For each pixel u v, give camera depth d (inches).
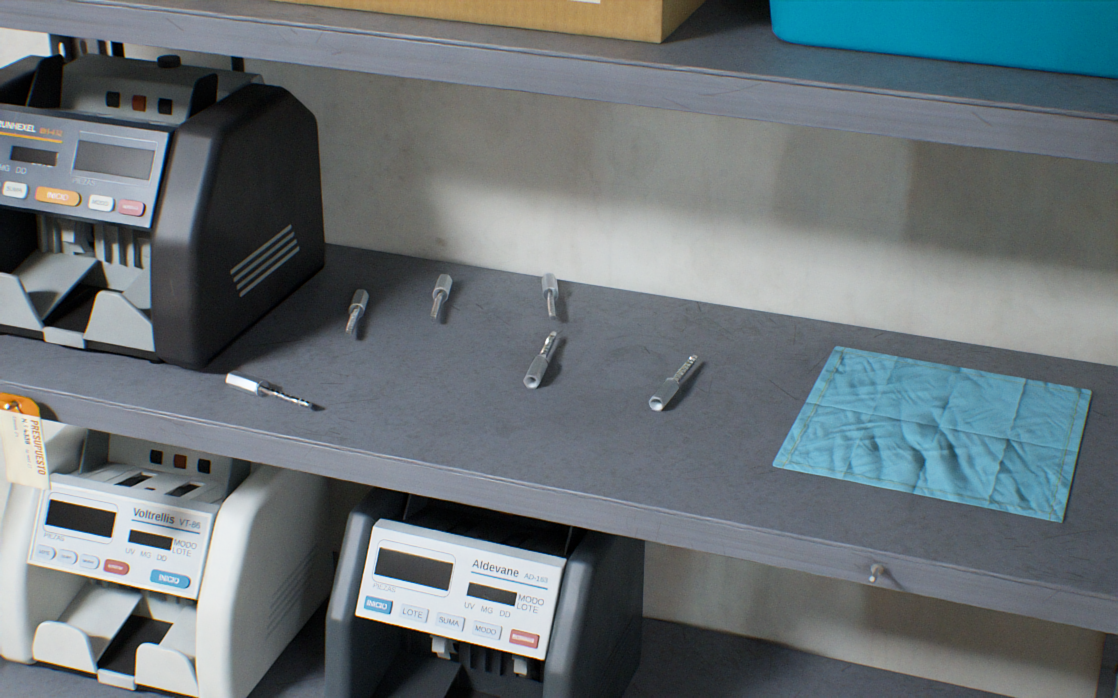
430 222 68.24
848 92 44.34
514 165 65.88
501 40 47.51
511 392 58.33
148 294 61.24
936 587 49.71
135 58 69.68
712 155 62.93
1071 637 66.38
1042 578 48.65
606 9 47.35
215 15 49.76
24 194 58.89
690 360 59.60
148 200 57.64
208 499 66.78
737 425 56.42
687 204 64.11
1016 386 58.92
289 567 68.31
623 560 63.47
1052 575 48.79
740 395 58.29
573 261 66.79
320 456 55.42
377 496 63.86
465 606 61.17
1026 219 59.95
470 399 57.85
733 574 70.48
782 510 51.76
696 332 62.60
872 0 45.77
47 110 59.68
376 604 62.07
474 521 65.06
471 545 61.54
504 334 62.31
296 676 68.48
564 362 60.36
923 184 60.68
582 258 66.60
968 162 59.79
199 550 64.72
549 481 53.14
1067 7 44.11
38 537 66.59
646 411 57.22
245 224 59.65
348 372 59.53
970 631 67.80
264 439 55.92
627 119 63.47
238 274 59.72
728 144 62.53
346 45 48.73
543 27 48.23
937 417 56.92
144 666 66.16
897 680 68.61
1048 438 55.73
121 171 58.03
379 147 67.57
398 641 66.85
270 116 60.15
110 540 65.75
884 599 68.52
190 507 65.12
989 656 68.00
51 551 66.24
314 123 63.44
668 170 63.78
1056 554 49.76
